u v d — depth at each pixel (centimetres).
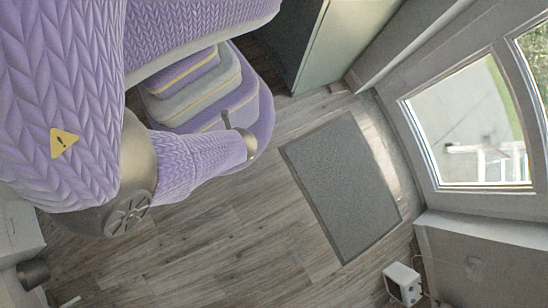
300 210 92.9
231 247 88.3
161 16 11.1
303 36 51.1
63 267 71.7
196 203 88.1
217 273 86.4
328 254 92.7
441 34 45.7
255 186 91.6
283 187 92.9
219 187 89.8
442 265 80.8
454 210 78.2
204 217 88.0
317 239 92.7
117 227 8.1
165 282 82.7
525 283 24.0
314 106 97.4
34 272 51.4
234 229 89.1
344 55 70.1
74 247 75.5
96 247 78.5
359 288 93.1
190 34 15.5
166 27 12.6
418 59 63.5
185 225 86.7
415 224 96.2
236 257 88.1
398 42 55.6
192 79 37.9
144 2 8.8
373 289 93.9
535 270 20.5
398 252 97.0
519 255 29.5
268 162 93.0
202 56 33.2
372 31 56.1
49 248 70.6
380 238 96.0
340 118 98.2
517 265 29.9
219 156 23.5
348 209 94.8
